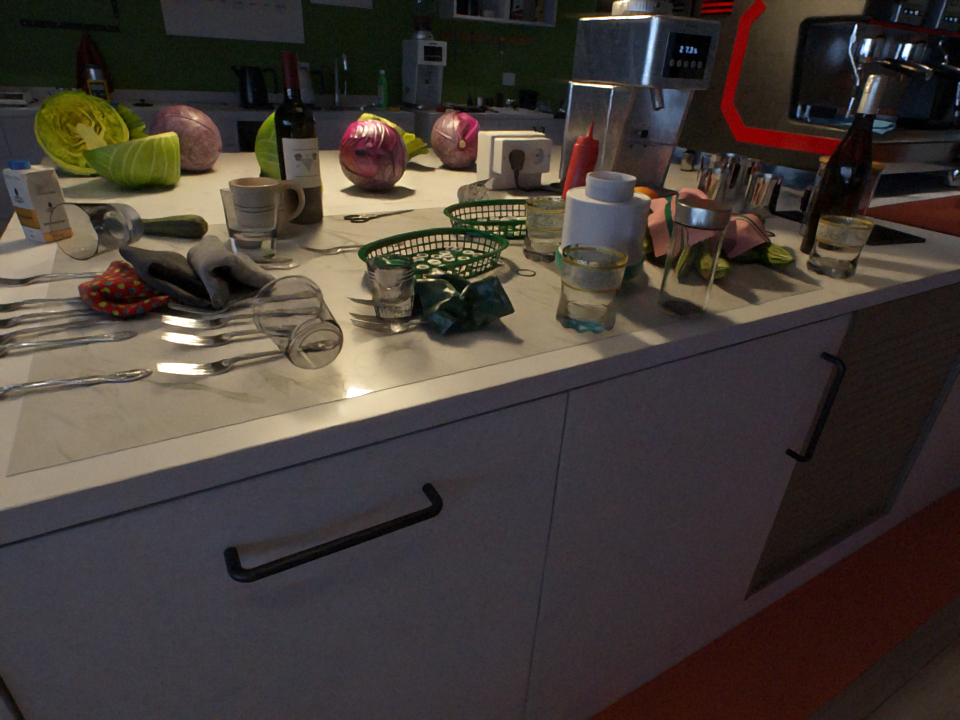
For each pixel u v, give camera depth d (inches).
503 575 30.07
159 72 130.48
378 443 22.11
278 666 24.49
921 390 51.94
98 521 17.79
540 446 27.09
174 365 22.91
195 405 21.12
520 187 58.77
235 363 24.09
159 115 56.46
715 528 40.90
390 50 153.47
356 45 148.76
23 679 18.76
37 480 17.15
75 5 118.73
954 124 73.70
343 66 149.32
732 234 36.97
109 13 121.92
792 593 59.36
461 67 165.15
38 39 118.10
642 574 38.17
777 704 48.72
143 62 128.27
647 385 29.35
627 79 49.88
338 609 24.86
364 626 26.20
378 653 27.56
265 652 23.75
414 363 24.92
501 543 28.79
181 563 19.91
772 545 49.42
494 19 155.40
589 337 28.28
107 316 27.55
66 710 20.09
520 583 31.21
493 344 27.01
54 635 18.65
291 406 21.39
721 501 39.52
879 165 43.74
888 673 51.83
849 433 47.36
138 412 20.53
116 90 127.35
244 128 142.15
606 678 42.42
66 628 18.76
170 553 19.53
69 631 18.86
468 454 24.85
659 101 52.09
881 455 53.76
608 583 36.30
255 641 23.21
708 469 36.57
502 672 34.32
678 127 55.25
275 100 144.02
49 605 18.13
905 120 73.57
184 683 22.27
